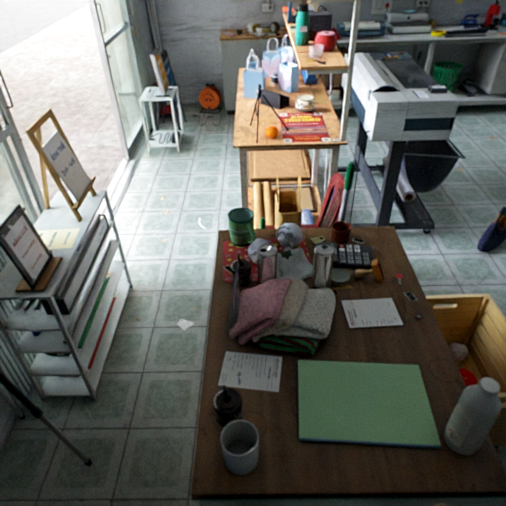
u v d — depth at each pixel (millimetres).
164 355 2246
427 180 2988
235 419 953
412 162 3227
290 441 932
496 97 4608
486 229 2752
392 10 4500
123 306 2481
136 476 1763
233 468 865
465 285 2596
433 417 966
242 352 1125
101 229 2185
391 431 934
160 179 3758
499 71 4380
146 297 2594
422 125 2441
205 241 3023
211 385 1049
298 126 2430
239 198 3468
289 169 3337
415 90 2495
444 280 2636
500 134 4291
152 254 2923
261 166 3391
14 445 1883
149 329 2391
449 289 2572
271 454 911
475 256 2808
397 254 1426
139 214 3323
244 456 829
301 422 957
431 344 1128
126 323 2432
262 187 3121
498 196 3378
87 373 2108
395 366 1067
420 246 2907
